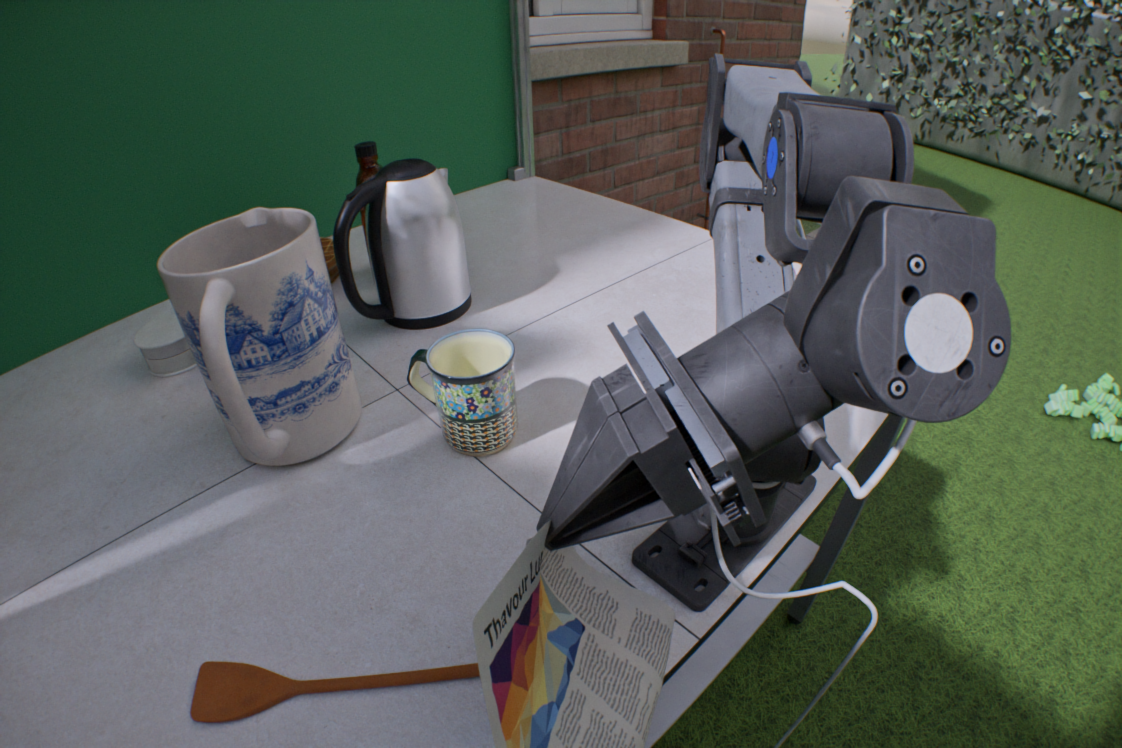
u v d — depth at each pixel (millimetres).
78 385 677
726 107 411
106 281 781
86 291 764
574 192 1182
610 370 666
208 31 718
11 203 629
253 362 464
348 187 1019
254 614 415
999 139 4486
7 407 641
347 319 780
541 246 954
